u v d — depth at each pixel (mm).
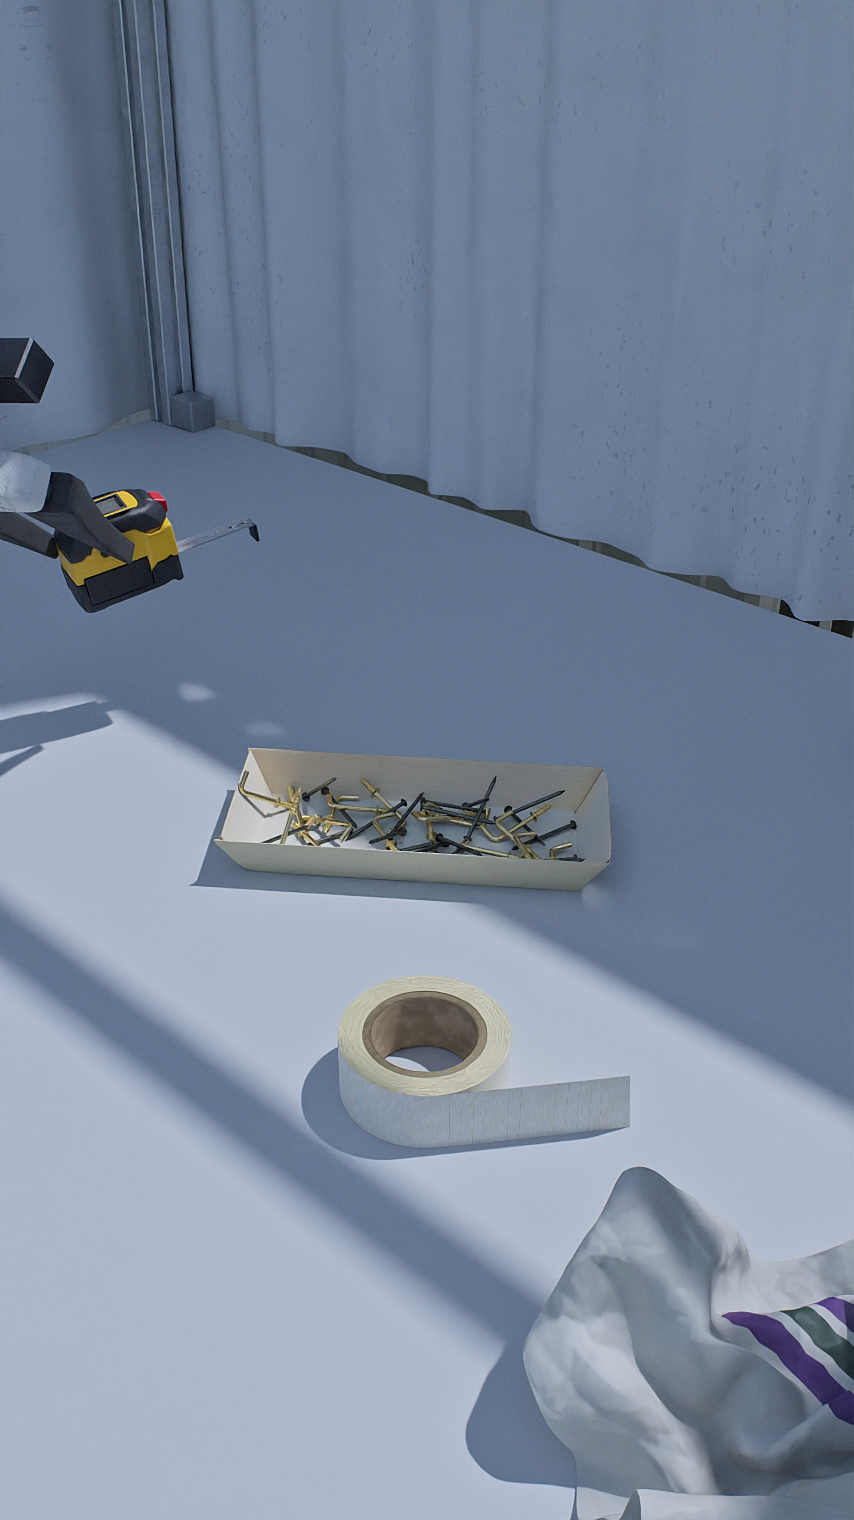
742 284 1146
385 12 1277
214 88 1466
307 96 1388
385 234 1381
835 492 1145
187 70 1467
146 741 1021
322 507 1424
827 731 1043
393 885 873
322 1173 673
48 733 1030
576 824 931
